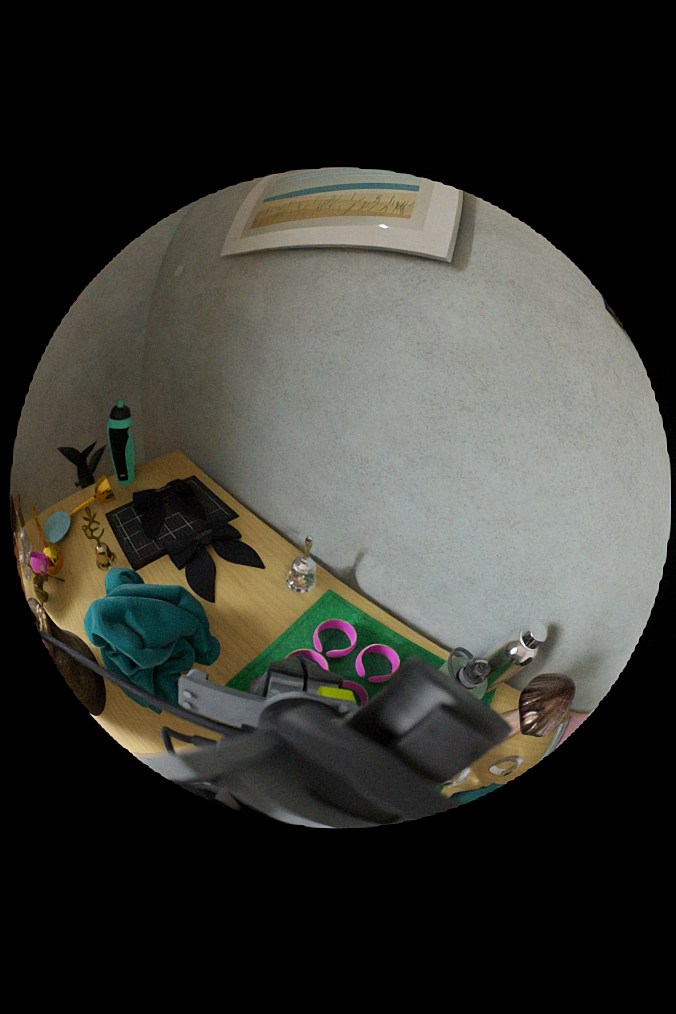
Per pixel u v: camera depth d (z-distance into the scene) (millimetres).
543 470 347
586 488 310
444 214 230
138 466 764
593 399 262
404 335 397
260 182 305
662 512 195
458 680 322
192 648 382
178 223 559
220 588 534
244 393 646
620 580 288
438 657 502
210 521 643
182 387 814
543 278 225
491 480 402
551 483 345
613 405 240
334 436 543
